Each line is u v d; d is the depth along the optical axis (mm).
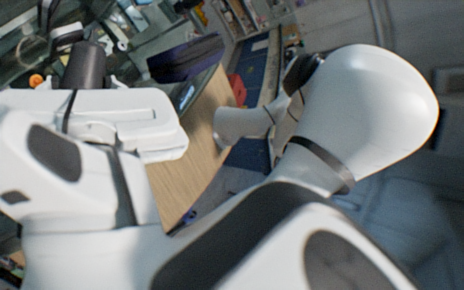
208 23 1954
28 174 56
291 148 76
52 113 157
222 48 352
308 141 56
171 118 144
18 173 57
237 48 1988
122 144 133
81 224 52
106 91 187
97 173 71
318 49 793
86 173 68
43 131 71
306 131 64
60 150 71
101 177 69
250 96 1151
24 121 68
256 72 1285
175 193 459
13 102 165
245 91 1184
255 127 368
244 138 892
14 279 603
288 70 167
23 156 55
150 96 177
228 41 2025
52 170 58
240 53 1826
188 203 460
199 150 518
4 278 558
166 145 131
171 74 338
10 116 64
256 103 1019
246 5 1547
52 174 57
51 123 146
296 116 190
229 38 2052
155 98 174
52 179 56
